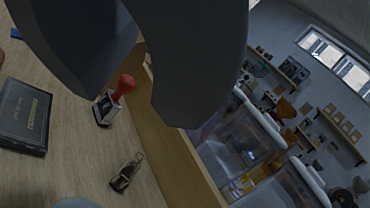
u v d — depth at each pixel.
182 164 0.316
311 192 0.251
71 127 0.278
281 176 1.722
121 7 0.097
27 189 0.161
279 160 2.168
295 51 2.655
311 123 2.233
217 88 0.056
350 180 1.744
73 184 0.212
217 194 0.270
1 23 0.283
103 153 0.292
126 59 0.371
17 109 0.200
